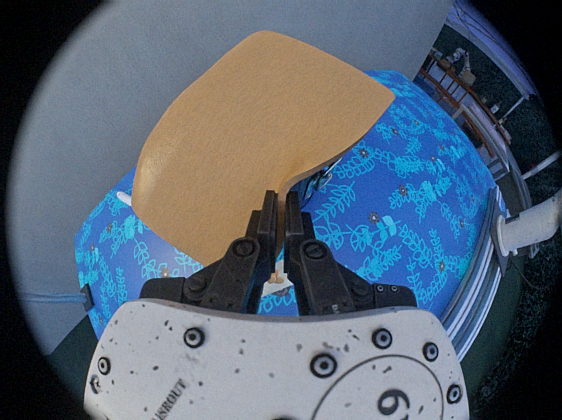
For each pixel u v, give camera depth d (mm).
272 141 101
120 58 121
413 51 507
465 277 203
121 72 151
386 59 545
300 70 96
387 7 214
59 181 163
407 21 276
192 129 95
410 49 487
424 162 291
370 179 269
